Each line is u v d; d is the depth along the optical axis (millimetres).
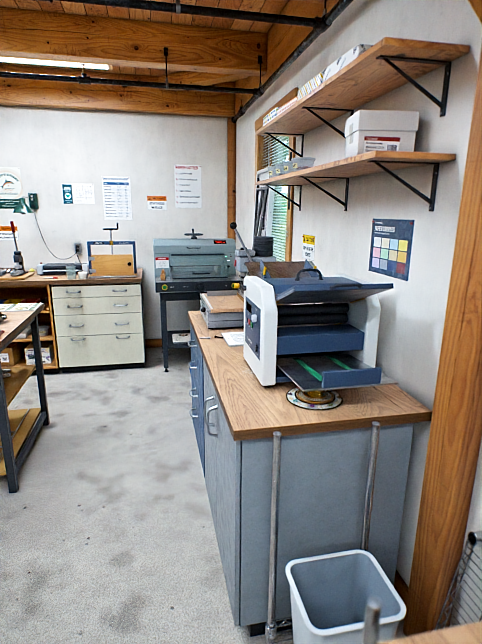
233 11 1887
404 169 1566
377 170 1645
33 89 3910
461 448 1244
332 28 2102
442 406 1308
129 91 4083
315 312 1727
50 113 4081
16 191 4186
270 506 1422
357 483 1474
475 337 1161
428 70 1385
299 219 2688
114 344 4046
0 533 2049
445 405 1295
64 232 4371
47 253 4387
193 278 3894
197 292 3960
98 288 3886
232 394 1554
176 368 4211
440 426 1322
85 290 3867
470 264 1167
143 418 3194
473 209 1147
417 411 1435
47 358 4047
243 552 1446
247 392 1572
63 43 2836
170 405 3411
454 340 1243
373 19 1728
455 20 1278
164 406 3393
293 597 1264
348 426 1382
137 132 4279
